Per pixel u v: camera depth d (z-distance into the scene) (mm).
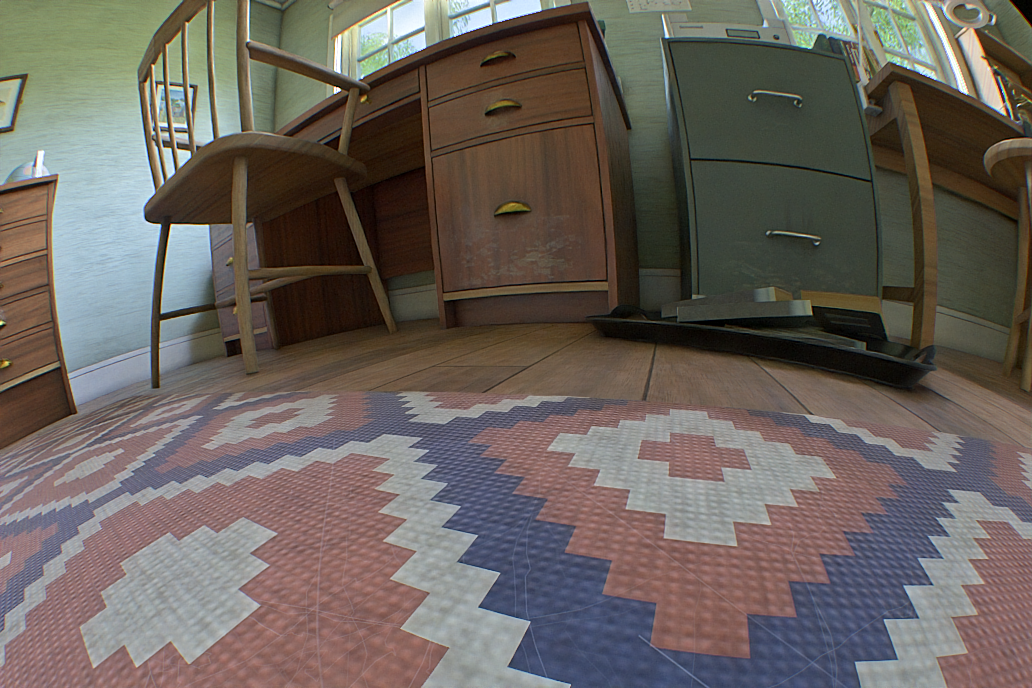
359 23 1104
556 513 108
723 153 553
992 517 55
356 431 193
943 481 84
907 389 220
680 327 399
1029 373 185
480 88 604
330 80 540
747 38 441
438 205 763
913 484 88
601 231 655
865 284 516
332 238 1341
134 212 1060
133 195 1019
